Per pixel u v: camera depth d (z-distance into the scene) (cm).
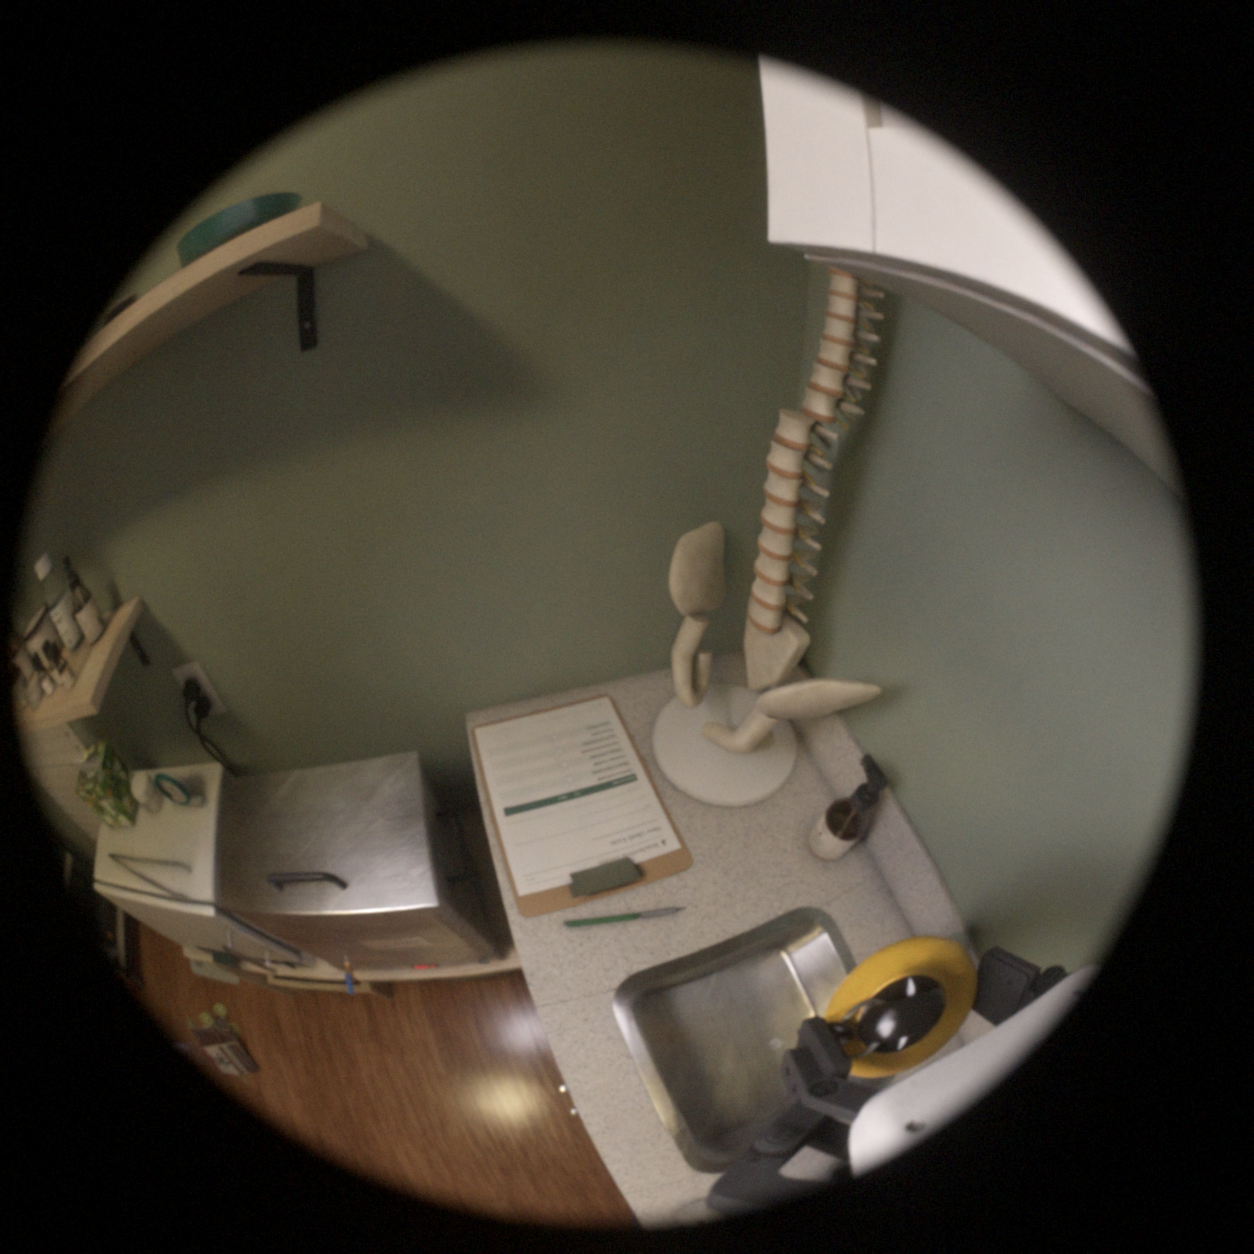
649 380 50.3
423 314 37.6
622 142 27.6
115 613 37.5
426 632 63.7
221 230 12.3
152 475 33.0
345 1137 46.7
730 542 70.0
